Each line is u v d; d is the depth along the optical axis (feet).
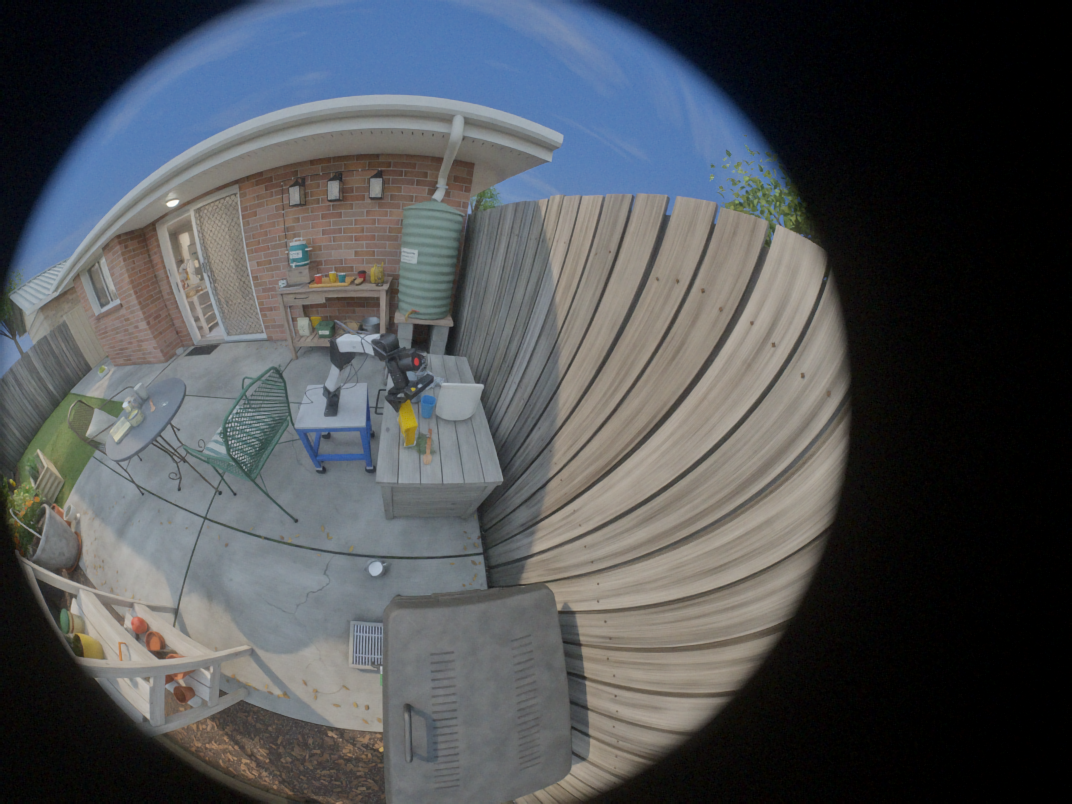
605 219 1.123
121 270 3.039
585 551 1.355
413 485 2.624
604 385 1.468
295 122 1.981
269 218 4.981
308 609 2.334
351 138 2.928
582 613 1.108
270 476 4.062
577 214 1.455
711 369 0.541
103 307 3.860
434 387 3.962
